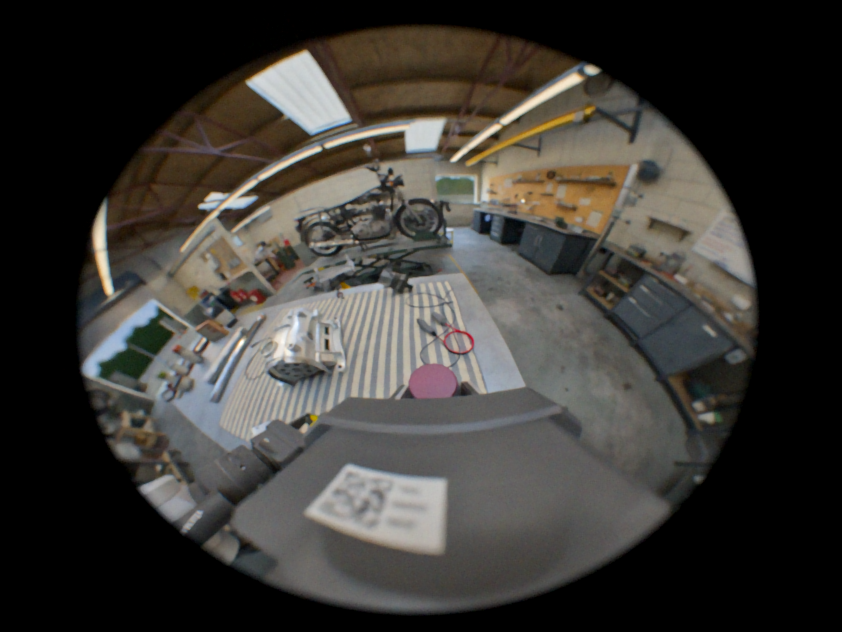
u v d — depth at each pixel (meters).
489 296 1.721
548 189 1.642
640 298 0.683
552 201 1.719
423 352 0.362
